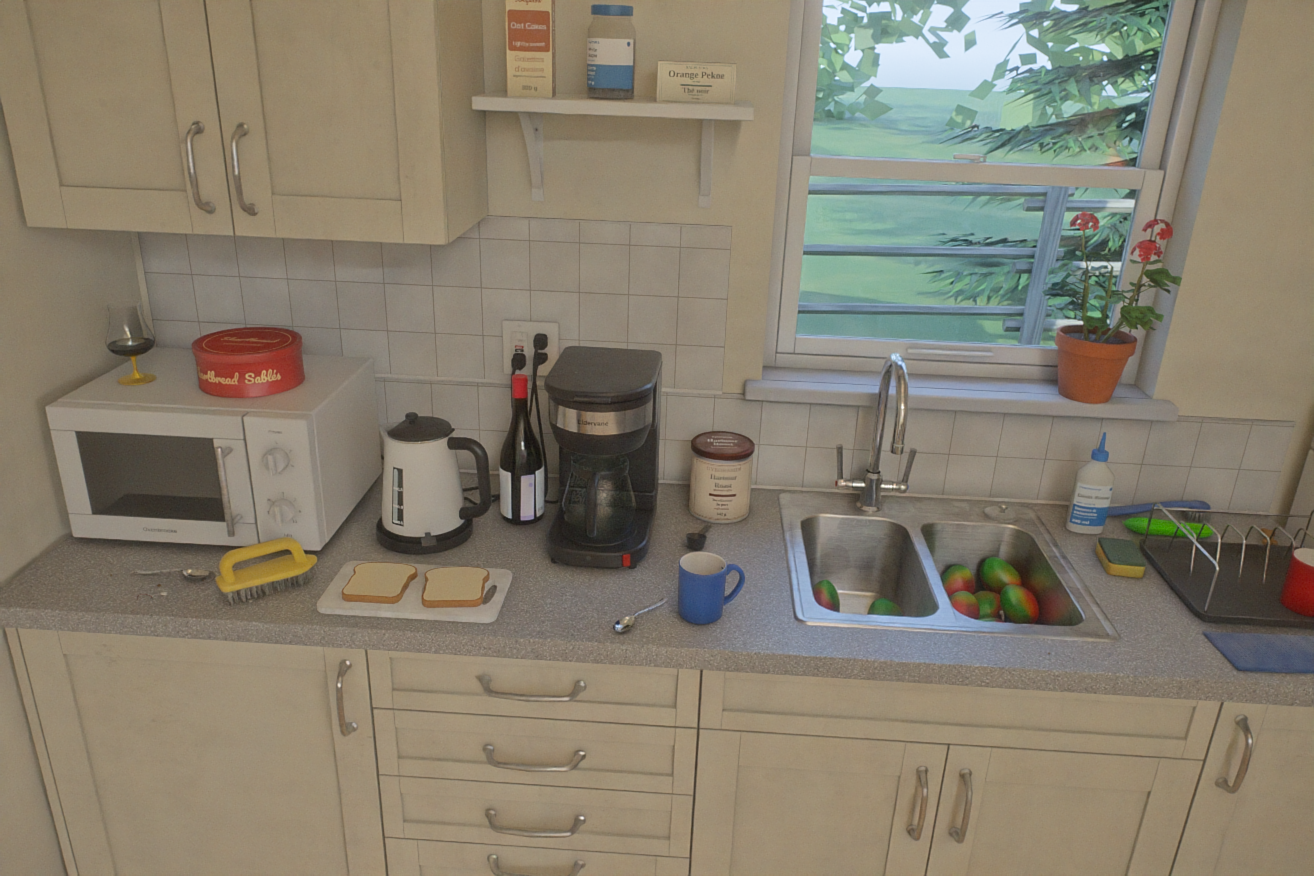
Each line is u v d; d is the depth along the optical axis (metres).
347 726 1.684
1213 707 1.582
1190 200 1.890
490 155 1.895
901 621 1.637
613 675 1.633
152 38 1.540
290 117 1.573
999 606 1.921
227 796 1.779
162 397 1.745
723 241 1.924
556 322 2.004
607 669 1.620
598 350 1.858
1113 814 1.683
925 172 1.954
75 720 1.722
